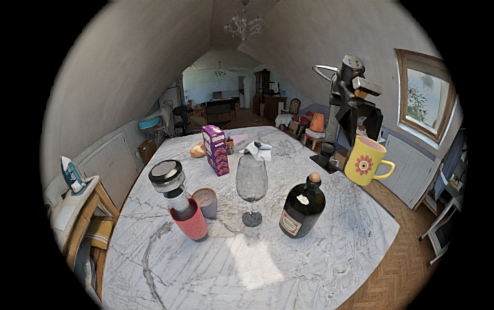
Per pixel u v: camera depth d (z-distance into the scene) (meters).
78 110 0.258
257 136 1.049
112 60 0.360
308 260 0.252
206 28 1.363
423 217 0.562
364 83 0.181
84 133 0.432
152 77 1.283
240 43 2.452
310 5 0.608
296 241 0.310
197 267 0.232
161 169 0.192
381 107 1.109
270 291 0.188
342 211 0.383
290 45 1.570
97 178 0.378
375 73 0.813
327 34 0.889
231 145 0.728
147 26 0.410
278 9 0.913
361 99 0.218
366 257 0.204
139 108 1.548
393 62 0.478
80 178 0.251
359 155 0.219
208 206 0.332
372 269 0.161
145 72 1.007
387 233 0.240
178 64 1.807
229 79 6.074
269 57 2.375
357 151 0.225
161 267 0.202
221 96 6.207
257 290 0.192
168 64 1.440
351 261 0.213
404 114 0.837
